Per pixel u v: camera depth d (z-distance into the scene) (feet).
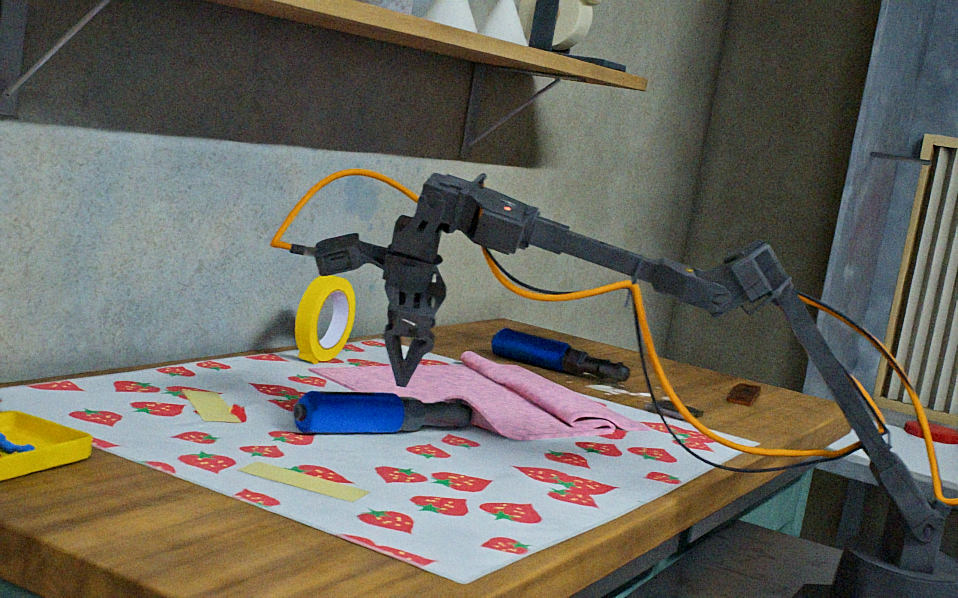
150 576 3.031
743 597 4.451
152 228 4.987
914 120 8.559
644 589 4.370
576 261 8.468
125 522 3.352
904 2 7.668
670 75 9.189
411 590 3.208
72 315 4.723
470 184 4.290
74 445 3.732
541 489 4.250
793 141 9.756
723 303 4.120
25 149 4.377
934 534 4.134
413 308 4.273
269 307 5.730
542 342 6.315
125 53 4.676
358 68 5.928
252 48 5.267
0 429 3.892
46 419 4.128
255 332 5.681
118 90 4.685
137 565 3.084
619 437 5.149
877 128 7.752
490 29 6.090
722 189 10.049
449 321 7.167
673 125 9.441
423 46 5.851
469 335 6.915
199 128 5.096
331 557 3.343
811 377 7.654
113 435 4.078
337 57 5.773
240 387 4.955
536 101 7.508
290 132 5.596
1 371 4.491
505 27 6.085
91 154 4.637
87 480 3.626
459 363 6.108
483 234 4.198
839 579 4.306
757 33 9.856
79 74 4.511
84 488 3.557
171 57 4.881
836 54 9.567
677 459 4.954
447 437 4.721
